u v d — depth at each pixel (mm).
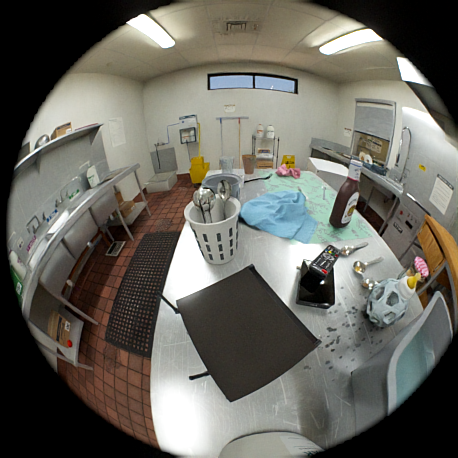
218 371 141
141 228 1875
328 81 1794
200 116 2450
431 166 410
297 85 2047
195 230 285
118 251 1488
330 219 451
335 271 321
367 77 874
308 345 167
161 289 1163
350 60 654
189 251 382
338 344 182
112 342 640
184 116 2304
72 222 616
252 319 211
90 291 963
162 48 640
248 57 1416
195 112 2373
